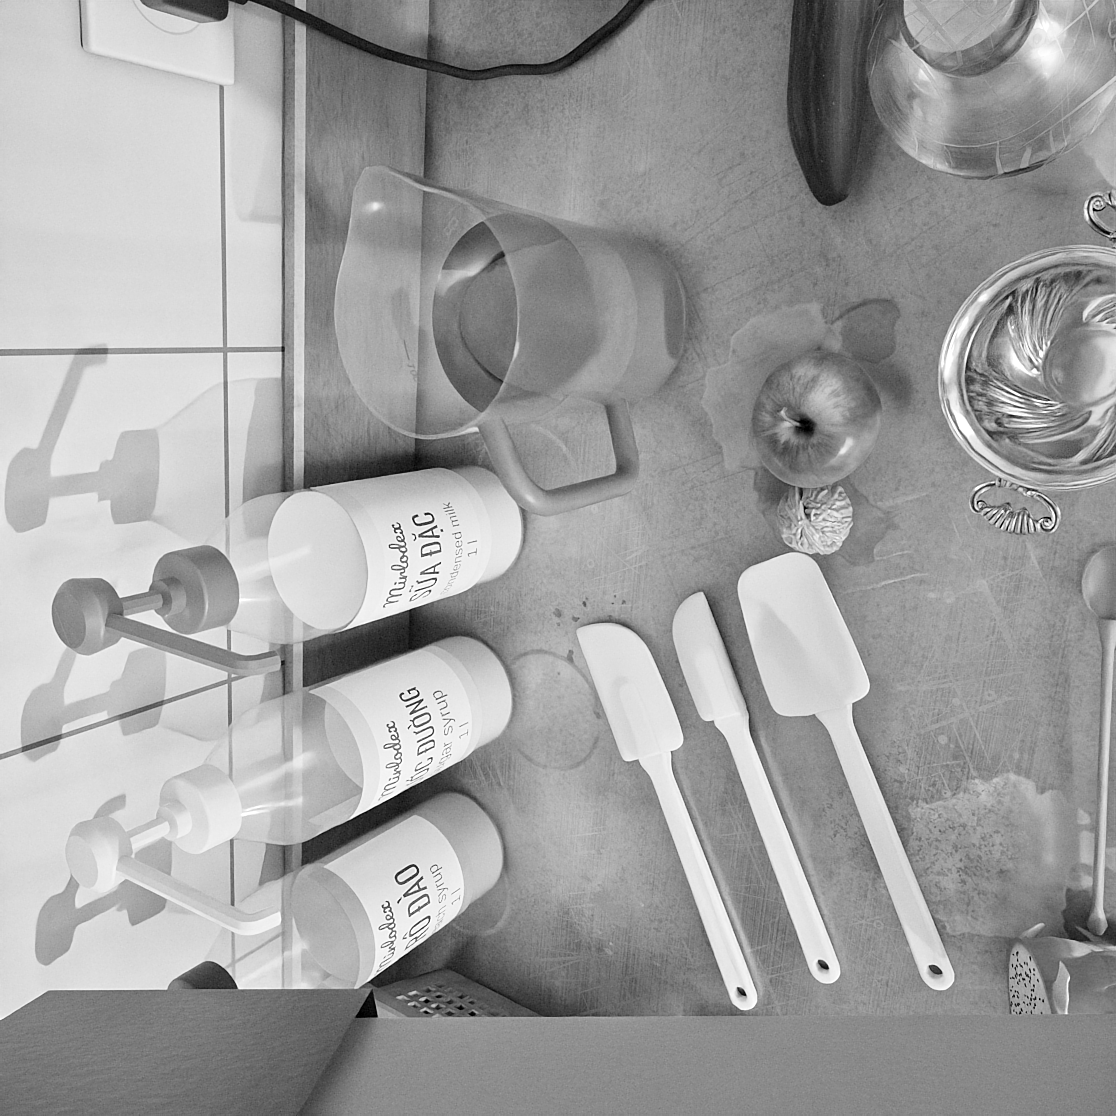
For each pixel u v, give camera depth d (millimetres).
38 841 552
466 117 655
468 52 646
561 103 617
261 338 612
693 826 656
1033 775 538
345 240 630
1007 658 535
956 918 574
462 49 648
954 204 511
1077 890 537
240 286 592
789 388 510
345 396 655
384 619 729
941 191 513
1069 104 337
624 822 685
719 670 611
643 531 638
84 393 525
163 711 604
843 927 612
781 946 637
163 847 624
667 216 594
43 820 552
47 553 525
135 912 616
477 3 636
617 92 597
